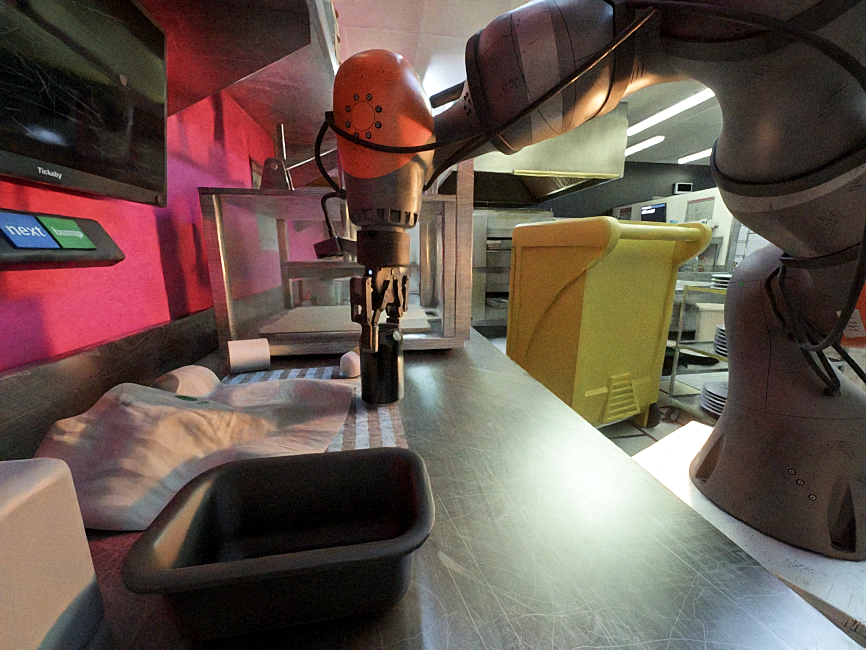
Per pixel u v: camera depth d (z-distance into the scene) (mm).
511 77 343
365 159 404
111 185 445
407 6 2365
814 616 214
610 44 314
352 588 201
